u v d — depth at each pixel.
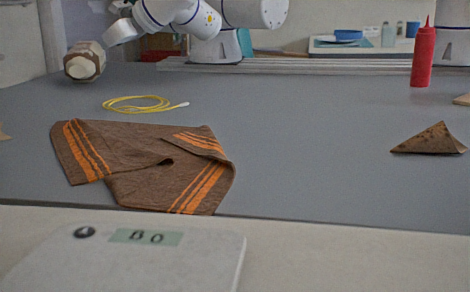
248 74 1.751
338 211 0.706
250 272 0.399
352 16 3.073
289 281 0.387
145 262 0.382
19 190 0.792
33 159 0.928
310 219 0.682
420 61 1.466
